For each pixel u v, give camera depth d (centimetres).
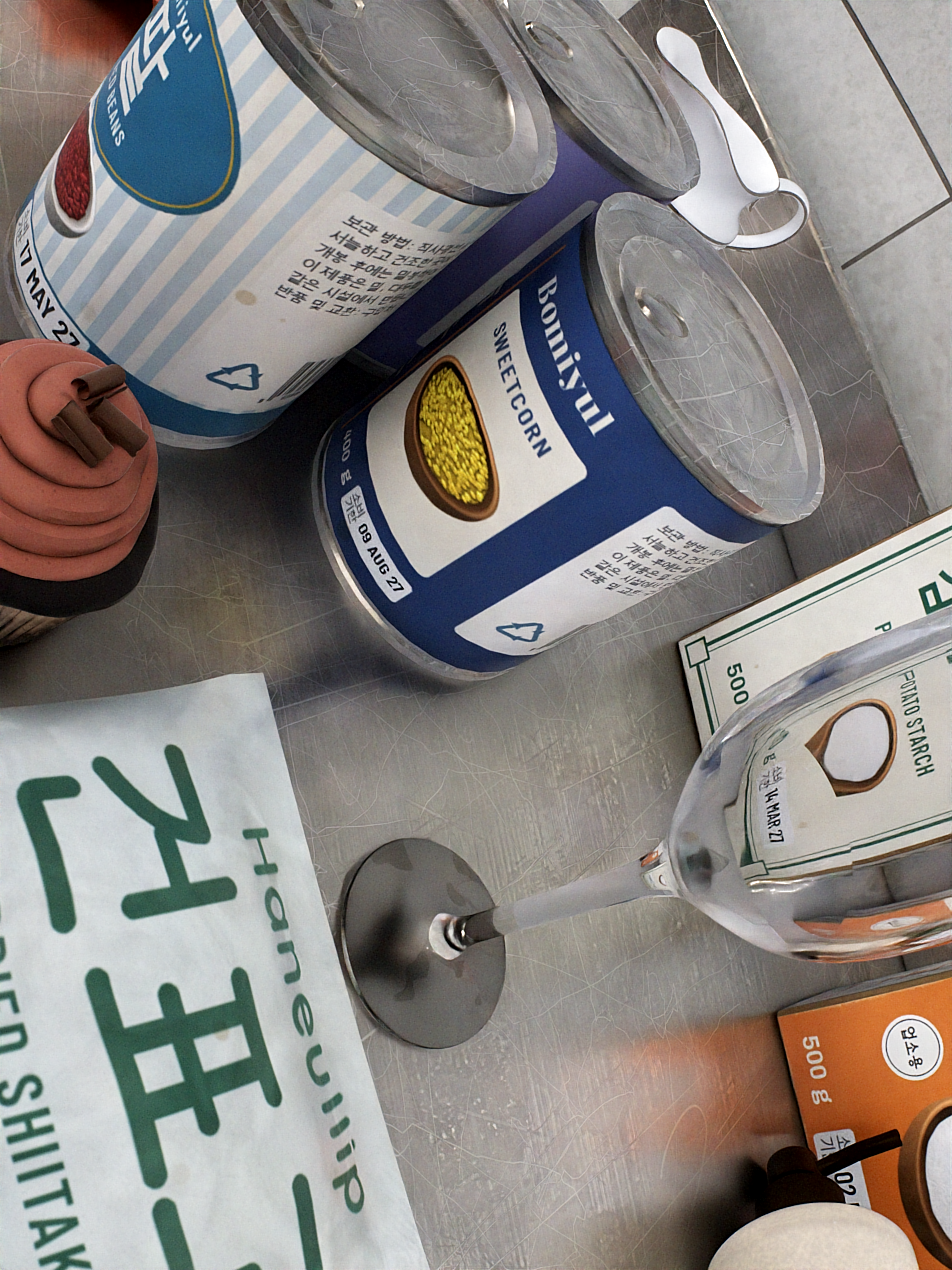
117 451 20.6
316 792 28.5
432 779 31.6
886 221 56.7
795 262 56.4
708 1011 36.5
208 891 20.7
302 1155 19.8
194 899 20.3
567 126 28.5
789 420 30.7
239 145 21.5
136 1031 18.0
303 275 24.1
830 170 59.6
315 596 31.1
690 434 24.9
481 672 34.0
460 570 29.7
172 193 22.9
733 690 41.4
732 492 25.6
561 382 25.9
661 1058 33.9
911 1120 34.6
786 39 62.4
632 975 34.5
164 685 26.4
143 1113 17.3
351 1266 20.3
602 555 28.1
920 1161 34.2
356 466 31.2
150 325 25.5
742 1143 35.1
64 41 32.2
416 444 29.3
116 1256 15.9
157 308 25.1
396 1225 22.3
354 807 29.2
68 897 18.0
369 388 36.4
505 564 29.1
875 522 51.7
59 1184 15.7
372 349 35.8
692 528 27.0
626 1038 33.1
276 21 19.6
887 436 51.6
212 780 22.6
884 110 57.1
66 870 18.3
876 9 57.7
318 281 24.4
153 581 27.3
